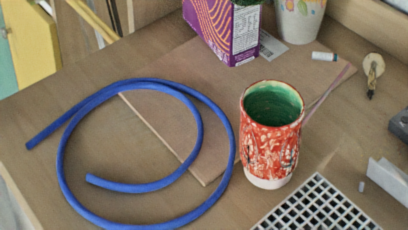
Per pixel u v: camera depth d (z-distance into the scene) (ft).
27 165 2.469
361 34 3.161
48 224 2.243
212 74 2.898
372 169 2.391
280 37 3.134
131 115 2.699
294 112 2.375
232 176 2.424
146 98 2.763
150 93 2.790
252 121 2.208
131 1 3.118
